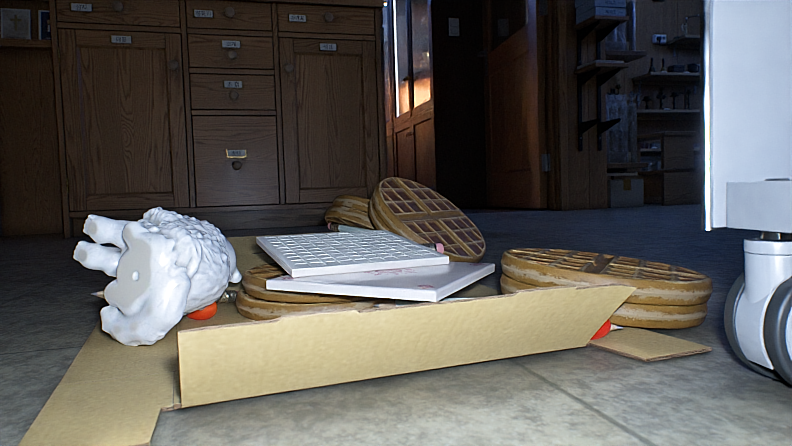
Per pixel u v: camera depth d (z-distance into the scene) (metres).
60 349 0.463
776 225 0.285
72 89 1.969
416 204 0.797
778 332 0.296
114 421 0.296
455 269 0.514
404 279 0.466
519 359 0.392
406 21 4.478
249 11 2.104
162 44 2.035
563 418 0.290
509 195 3.455
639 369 0.363
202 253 0.469
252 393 0.323
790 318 0.295
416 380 0.355
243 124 2.113
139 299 0.440
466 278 0.473
